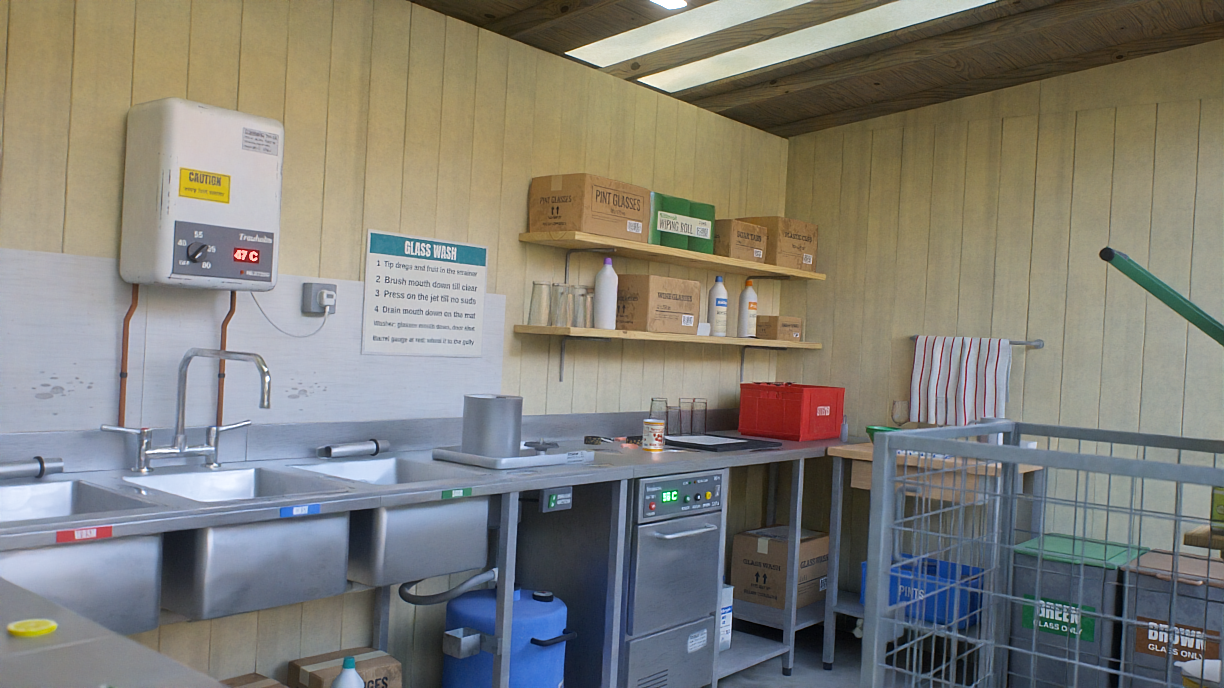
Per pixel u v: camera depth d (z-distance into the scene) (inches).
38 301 93.94
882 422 182.35
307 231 115.60
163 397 103.45
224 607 86.40
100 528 75.66
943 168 176.60
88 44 96.42
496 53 136.69
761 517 195.02
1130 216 157.59
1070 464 58.09
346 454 116.95
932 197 177.70
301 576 92.08
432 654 132.85
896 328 181.19
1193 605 130.43
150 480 97.45
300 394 115.72
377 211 122.92
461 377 134.34
